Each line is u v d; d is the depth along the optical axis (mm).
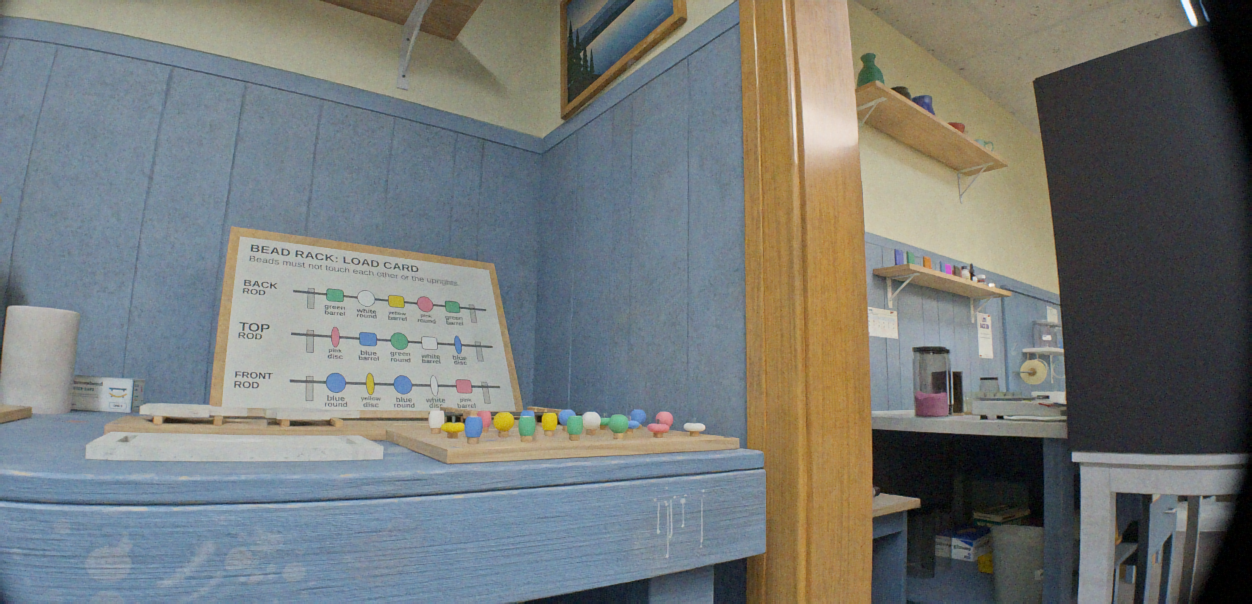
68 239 841
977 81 2743
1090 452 827
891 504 1229
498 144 1289
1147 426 758
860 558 694
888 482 1976
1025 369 2639
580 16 1236
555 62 1337
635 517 518
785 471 672
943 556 1685
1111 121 832
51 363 651
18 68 804
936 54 2546
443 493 431
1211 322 695
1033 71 2596
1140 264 788
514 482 461
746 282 747
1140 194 793
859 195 772
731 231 808
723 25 862
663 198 945
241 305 811
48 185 828
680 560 540
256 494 361
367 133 1132
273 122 1037
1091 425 827
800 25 744
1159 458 742
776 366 700
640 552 517
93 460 357
